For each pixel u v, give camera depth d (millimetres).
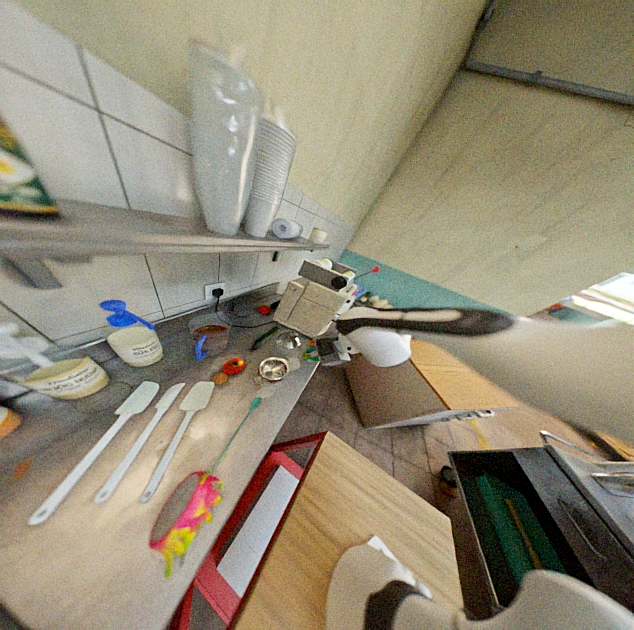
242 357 589
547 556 774
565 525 622
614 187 1190
